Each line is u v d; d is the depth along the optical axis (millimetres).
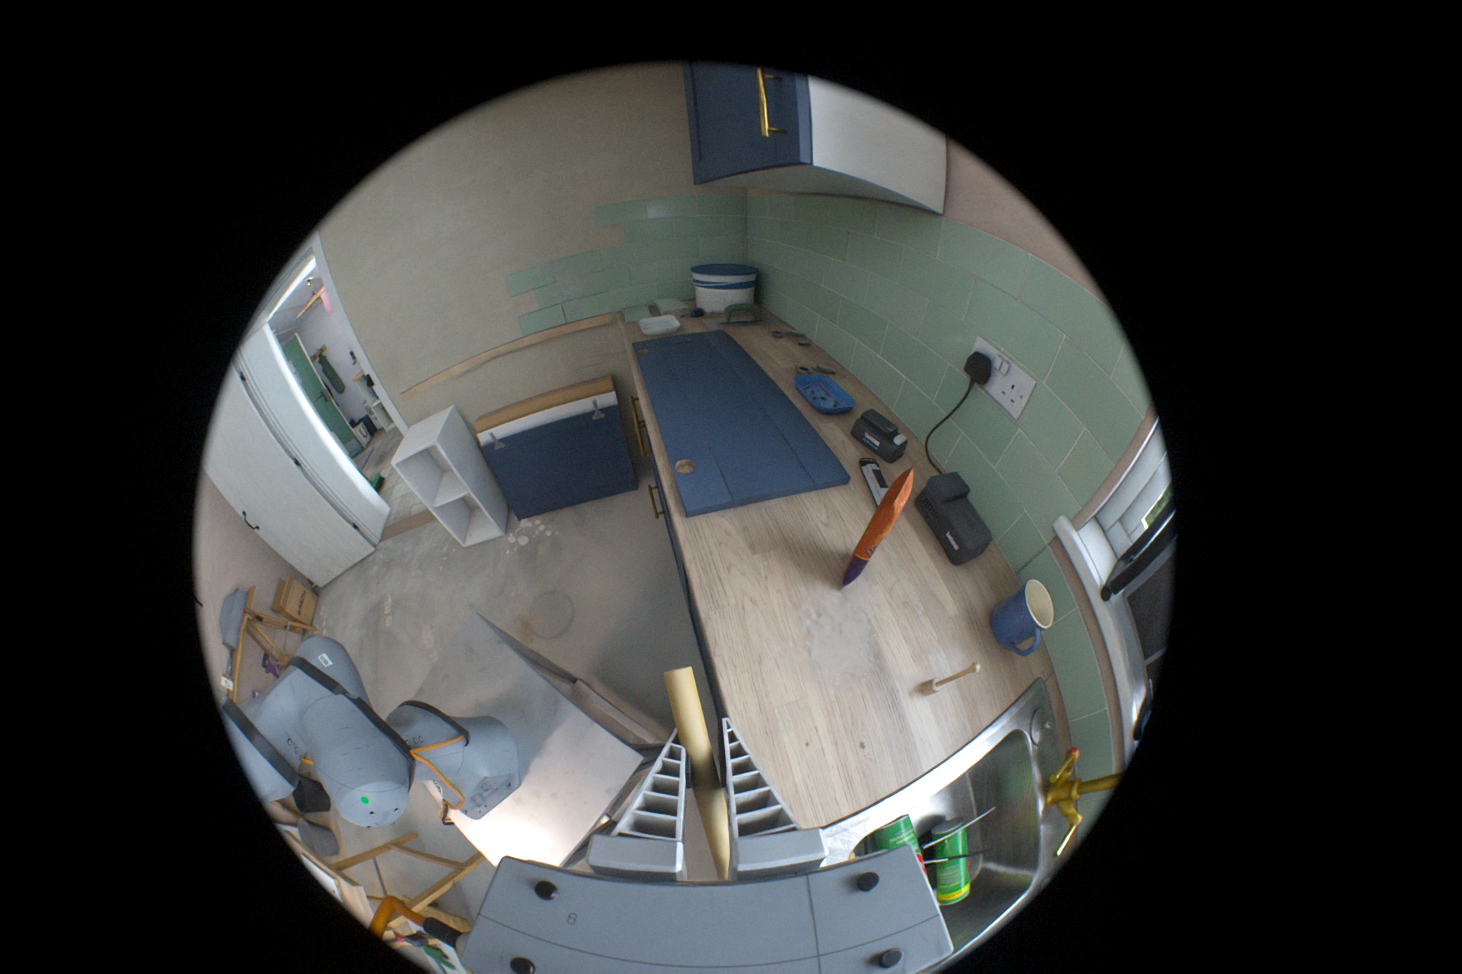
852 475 546
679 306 1038
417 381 1080
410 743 246
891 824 319
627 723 1033
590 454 1576
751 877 62
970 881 216
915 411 583
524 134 336
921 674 352
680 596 1436
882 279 486
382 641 1357
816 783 300
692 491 519
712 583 452
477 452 1481
